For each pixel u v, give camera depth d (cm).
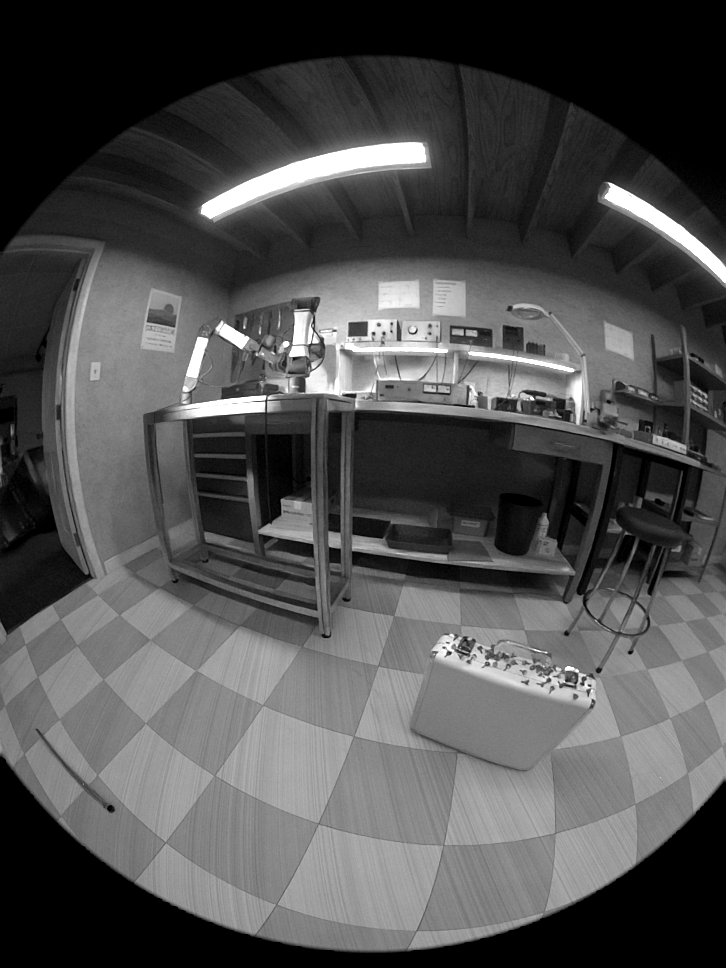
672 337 95.5
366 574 151.4
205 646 87.8
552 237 105.0
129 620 88.2
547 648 91.5
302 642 99.1
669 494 133.4
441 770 49.8
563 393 144.2
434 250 134.7
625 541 149.0
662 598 103.4
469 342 127.8
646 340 108.1
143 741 40.7
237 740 53.9
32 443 144.1
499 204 93.6
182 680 69.3
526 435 100.1
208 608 110.1
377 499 198.0
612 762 33.5
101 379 95.8
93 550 105.0
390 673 86.7
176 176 43.0
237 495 172.2
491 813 33.5
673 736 26.2
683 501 89.6
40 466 130.1
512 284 130.1
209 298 157.6
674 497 103.8
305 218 129.1
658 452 86.7
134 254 76.2
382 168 58.8
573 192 52.2
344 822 34.7
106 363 95.6
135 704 51.9
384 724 66.2
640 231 45.7
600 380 132.7
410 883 15.9
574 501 161.5
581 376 115.9
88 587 98.3
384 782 47.1
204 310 157.8
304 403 77.3
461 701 50.5
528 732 41.5
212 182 63.3
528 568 119.3
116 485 122.0
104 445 109.1
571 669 41.9
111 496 118.8
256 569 148.2
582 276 110.2
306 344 88.6
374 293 155.2
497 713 45.5
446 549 131.9
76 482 91.8
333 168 57.9
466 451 173.1
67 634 62.6
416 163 53.8
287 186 68.2
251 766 46.8
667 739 27.1
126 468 128.3
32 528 125.4
